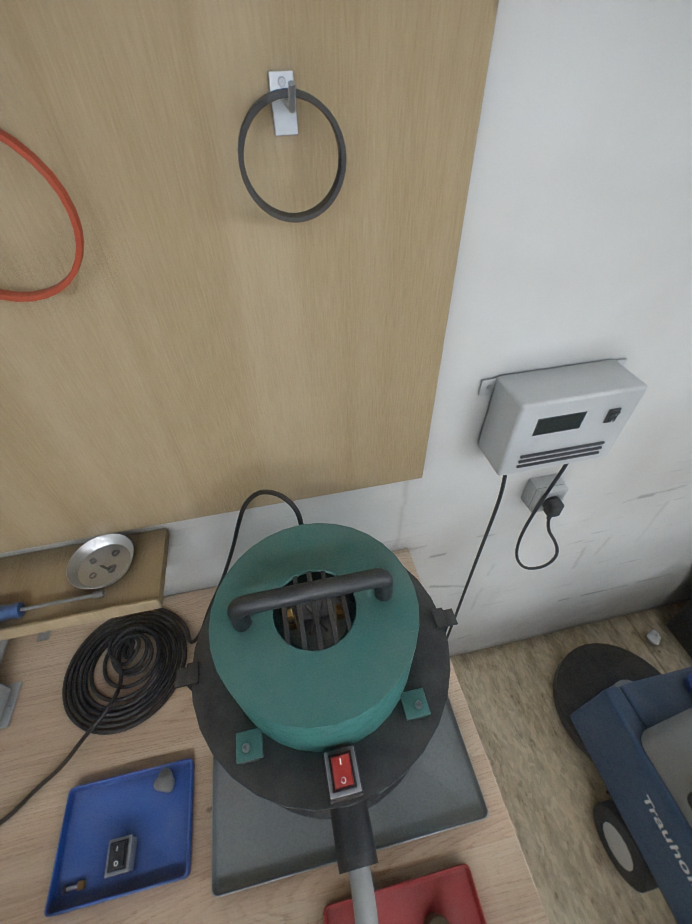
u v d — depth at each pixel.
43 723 0.770
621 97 0.450
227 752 0.490
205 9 0.333
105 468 0.634
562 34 0.403
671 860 1.007
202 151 0.394
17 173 0.378
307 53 0.363
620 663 1.544
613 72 0.433
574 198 0.514
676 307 0.668
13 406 0.534
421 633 0.582
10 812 0.675
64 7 0.317
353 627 0.473
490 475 0.882
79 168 0.385
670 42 0.425
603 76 0.433
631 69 0.434
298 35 0.354
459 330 0.614
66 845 0.648
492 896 0.599
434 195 0.463
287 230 0.457
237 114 0.381
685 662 1.654
